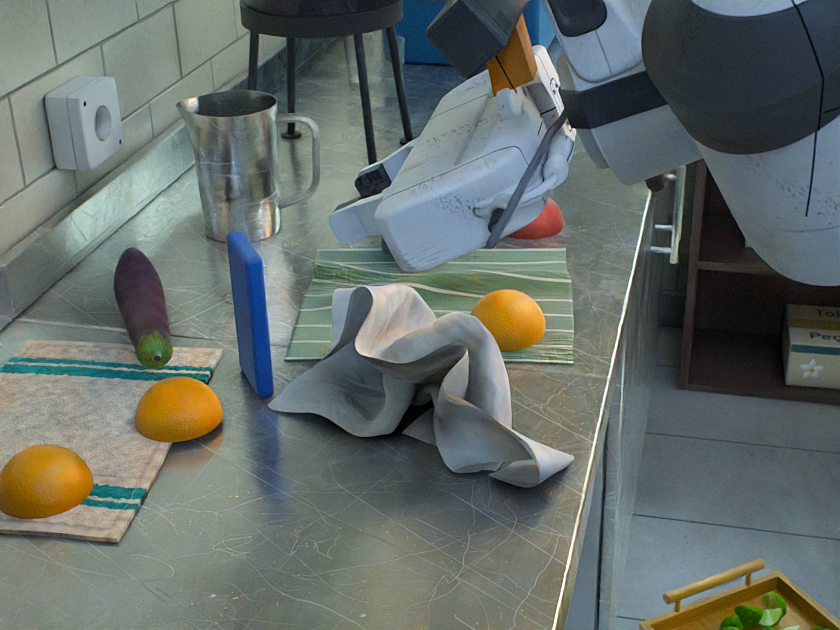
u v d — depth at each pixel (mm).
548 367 1124
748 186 503
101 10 1408
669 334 3073
